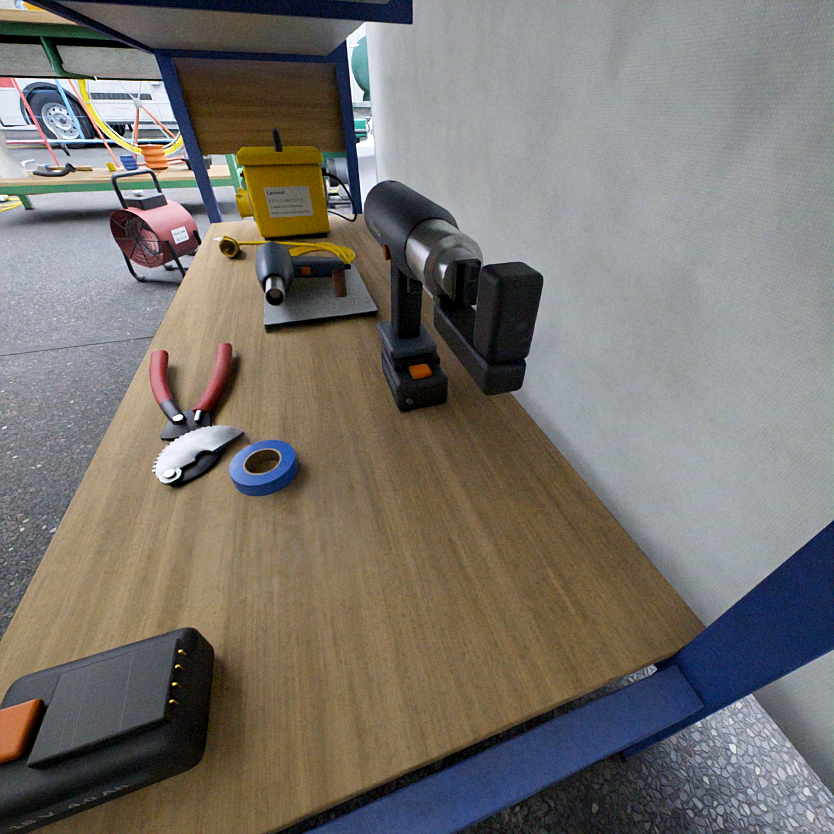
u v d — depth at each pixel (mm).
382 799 247
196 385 578
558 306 591
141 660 239
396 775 245
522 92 575
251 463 441
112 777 209
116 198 2825
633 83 398
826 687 331
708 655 277
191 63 1148
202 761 247
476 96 705
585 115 468
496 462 457
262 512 398
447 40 771
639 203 419
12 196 2853
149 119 5889
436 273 320
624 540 376
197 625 312
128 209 1303
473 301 306
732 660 258
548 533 382
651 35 370
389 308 804
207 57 1119
